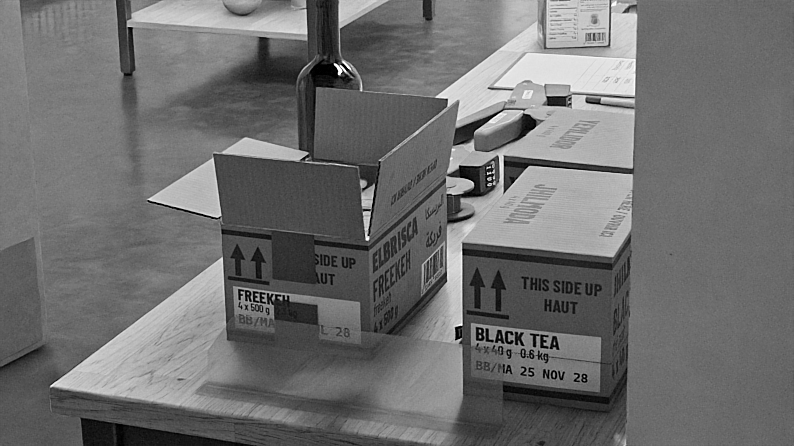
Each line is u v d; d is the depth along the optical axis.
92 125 5.832
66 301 4.390
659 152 1.289
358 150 2.020
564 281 1.672
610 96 2.743
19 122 3.930
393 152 1.781
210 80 6.340
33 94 6.204
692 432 1.349
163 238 4.805
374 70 6.432
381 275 1.827
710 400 1.335
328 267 1.811
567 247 1.674
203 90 6.215
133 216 4.978
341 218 1.782
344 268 1.805
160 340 1.884
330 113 2.025
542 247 1.675
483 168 2.305
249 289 1.851
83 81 6.357
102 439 1.803
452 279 2.035
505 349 1.715
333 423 1.690
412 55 6.628
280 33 6.144
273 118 5.873
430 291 1.978
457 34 6.925
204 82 6.316
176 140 5.657
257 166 1.788
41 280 4.074
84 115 5.945
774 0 1.226
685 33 1.255
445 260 2.015
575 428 1.672
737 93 1.256
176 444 1.784
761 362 1.312
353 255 1.797
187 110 5.980
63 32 7.068
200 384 1.778
